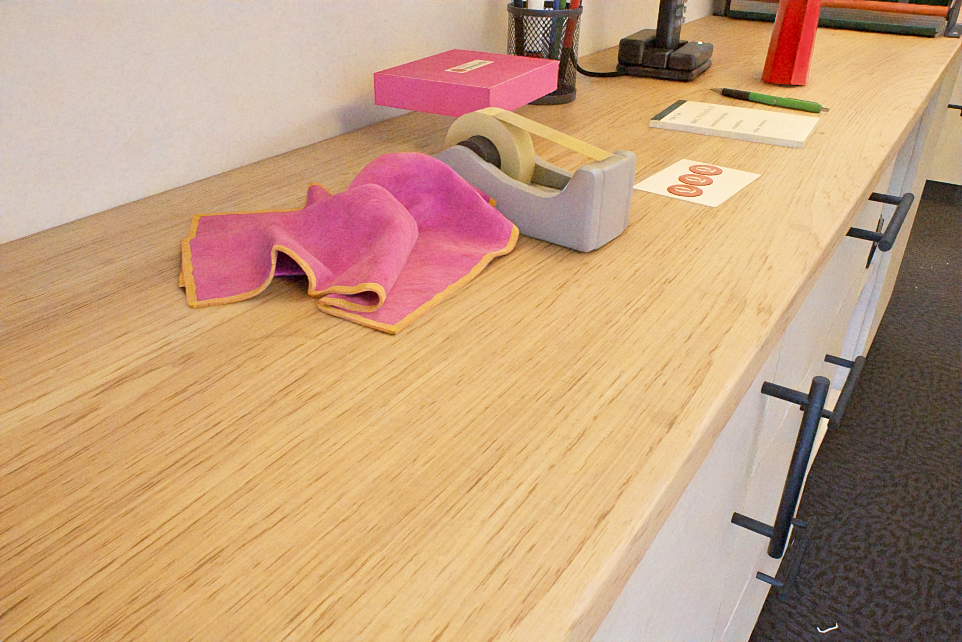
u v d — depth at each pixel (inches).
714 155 28.12
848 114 33.88
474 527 11.44
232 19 24.34
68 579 10.44
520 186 20.68
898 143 31.81
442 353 15.73
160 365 15.13
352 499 11.92
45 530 11.22
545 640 9.74
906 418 75.98
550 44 35.22
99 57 21.09
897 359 85.71
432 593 10.35
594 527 11.49
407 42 31.73
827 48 48.75
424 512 11.70
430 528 11.41
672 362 15.59
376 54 30.36
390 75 25.88
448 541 11.19
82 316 16.78
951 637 53.46
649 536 12.35
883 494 66.19
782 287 18.70
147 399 14.12
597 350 15.95
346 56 29.01
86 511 11.58
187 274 18.14
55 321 16.56
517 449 13.06
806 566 58.89
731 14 59.26
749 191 24.75
